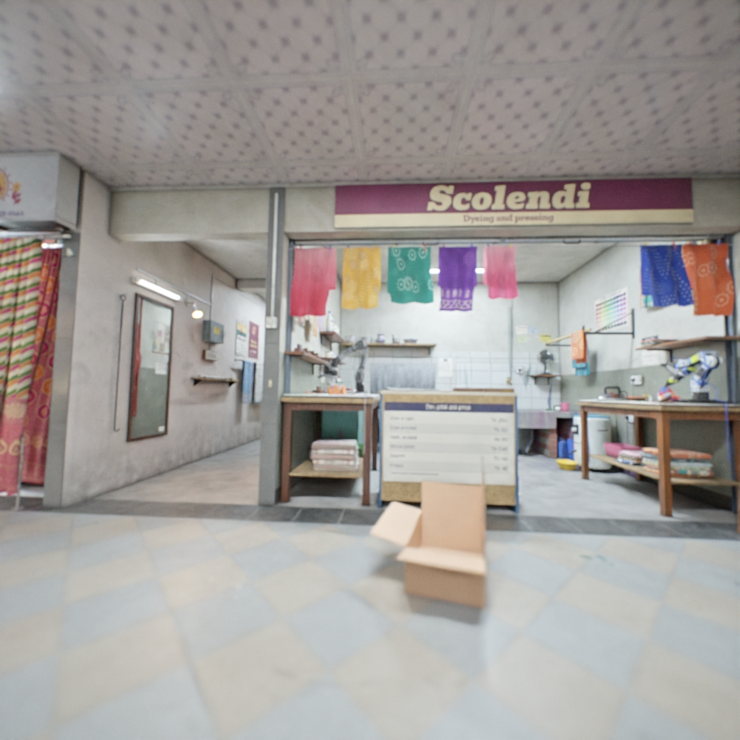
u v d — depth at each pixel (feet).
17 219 7.276
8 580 4.674
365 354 8.619
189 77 5.536
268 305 8.178
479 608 4.234
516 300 16.636
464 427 7.792
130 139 6.939
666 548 5.993
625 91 5.660
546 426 14.278
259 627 3.831
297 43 4.966
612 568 5.268
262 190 8.414
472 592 4.292
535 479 10.711
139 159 7.542
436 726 2.727
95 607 4.132
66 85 5.720
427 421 7.852
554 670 3.300
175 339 11.297
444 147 7.020
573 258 13.707
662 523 7.171
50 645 3.513
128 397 9.325
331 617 4.020
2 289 7.581
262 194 8.407
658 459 7.768
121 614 4.012
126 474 9.289
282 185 8.306
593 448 11.739
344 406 8.167
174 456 11.323
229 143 7.006
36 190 7.306
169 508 7.584
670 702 2.975
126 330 9.225
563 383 15.957
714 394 8.444
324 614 4.072
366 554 5.591
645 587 4.759
